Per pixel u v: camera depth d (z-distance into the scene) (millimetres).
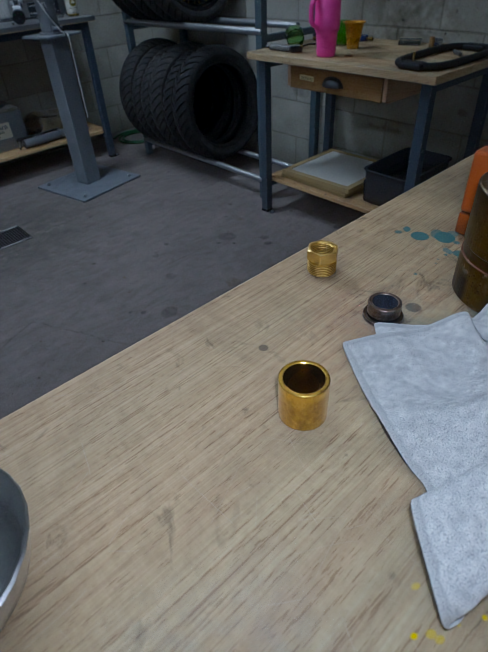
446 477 249
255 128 3003
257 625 206
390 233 480
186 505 254
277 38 2159
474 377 297
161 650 200
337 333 360
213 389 321
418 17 1975
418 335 341
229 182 2793
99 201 2670
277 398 312
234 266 2048
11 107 2837
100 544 239
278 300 398
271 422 296
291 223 2341
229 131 2910
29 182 2964
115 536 242
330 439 284
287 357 342
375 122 2360
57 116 3095
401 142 2307
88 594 220
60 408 313
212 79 2946
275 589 218
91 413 309
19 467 278
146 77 2673
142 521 248
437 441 257
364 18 2149
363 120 2405
